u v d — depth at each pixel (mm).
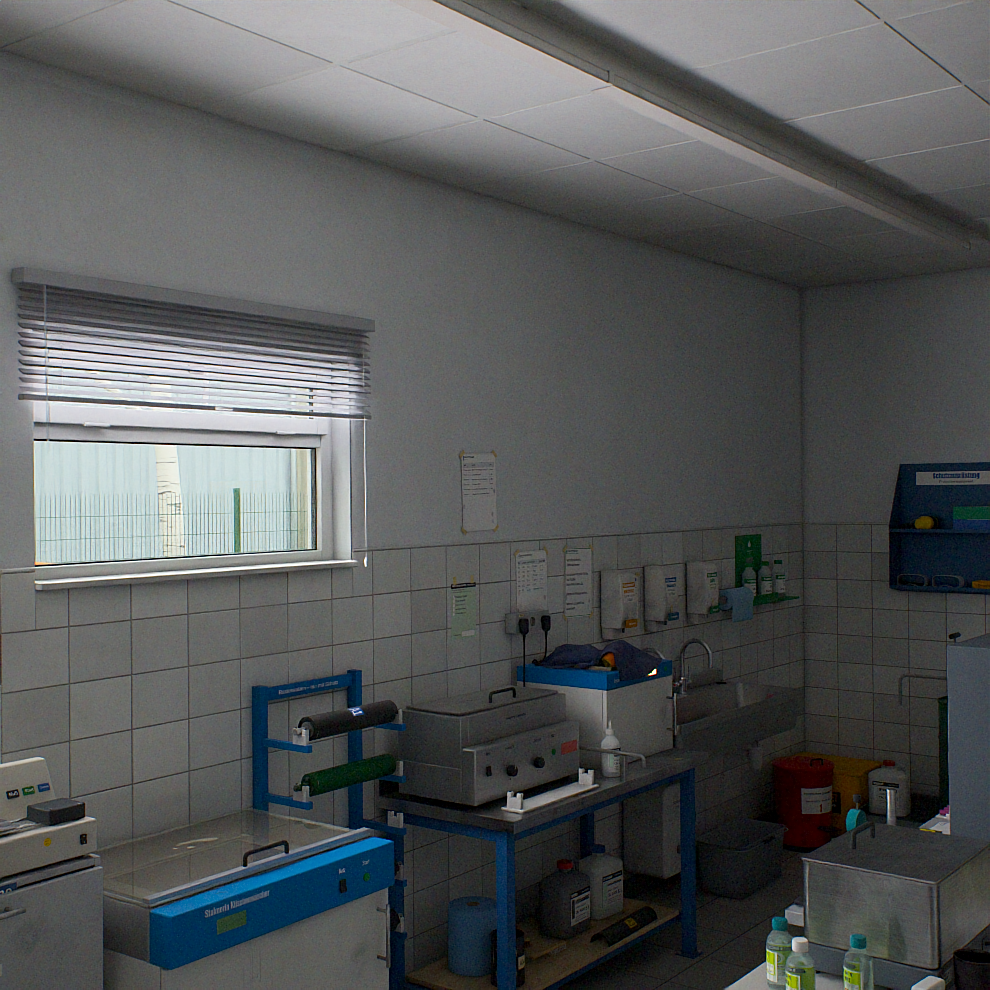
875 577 6988
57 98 3418
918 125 4022
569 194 4883
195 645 3774
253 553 4106
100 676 3513
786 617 7062
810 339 7203
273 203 4029
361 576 4342
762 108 3817
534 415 5156
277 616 4034
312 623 4156
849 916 2388
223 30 3140
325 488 4333
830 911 2410
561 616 5304
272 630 4017
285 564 4103
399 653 4495
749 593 6427
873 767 6787
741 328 6637
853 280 6979
